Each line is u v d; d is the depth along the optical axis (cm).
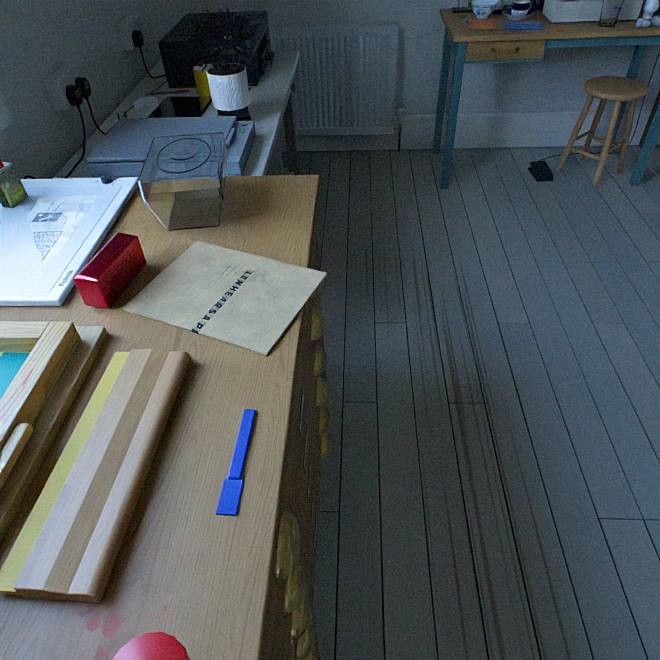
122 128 153.8
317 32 271.2
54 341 74.2
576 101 297.9
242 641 50.1
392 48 274.7
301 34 272.2
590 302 209.8
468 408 173.6
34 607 53.2
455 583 133.2
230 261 95.4
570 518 144.5
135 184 117.4
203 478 63.3
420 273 228.4
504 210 263.5
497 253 236.9
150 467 64.7
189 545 57.3
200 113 175.0
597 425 166.5
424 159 308.8
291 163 254.0
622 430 164.8
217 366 76.9
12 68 133.5
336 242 248.8
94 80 174.8
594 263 228.5
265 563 55.5
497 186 281.6
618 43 231.7
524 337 196.9
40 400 69.5
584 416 169.3
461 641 123.6
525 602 129.2
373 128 304.1
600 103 274.3
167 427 69.1
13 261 96.2
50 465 65.5
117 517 57.5
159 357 75.5
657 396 174.0
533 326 201.0
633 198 266.8
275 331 81.2
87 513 58.0
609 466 155.7
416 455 161.3
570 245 239.0
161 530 58.7
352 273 230.4
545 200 268.9
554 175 288.0
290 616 80.1
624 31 224.9
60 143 155.0
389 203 273.3
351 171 301.5
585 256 232.4
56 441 68.2
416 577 134.7
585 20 235.8
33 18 142.0
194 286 90.4
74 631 51.4
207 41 149.0
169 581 54.5
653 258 229.3
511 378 182.4
